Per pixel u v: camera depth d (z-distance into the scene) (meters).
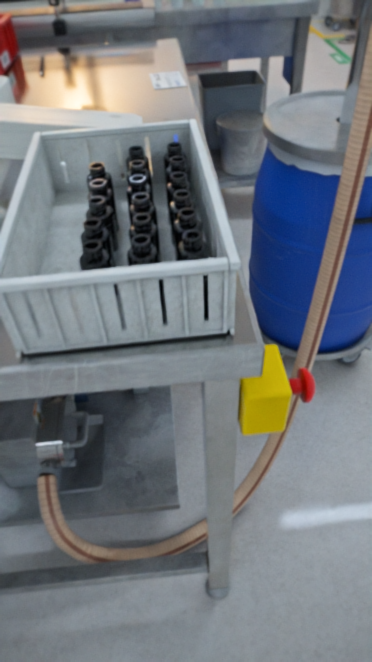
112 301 0.376
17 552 1.058
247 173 1.891
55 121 0.586
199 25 1.504
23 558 1.048
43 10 1.263
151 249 0.419
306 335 0.920
